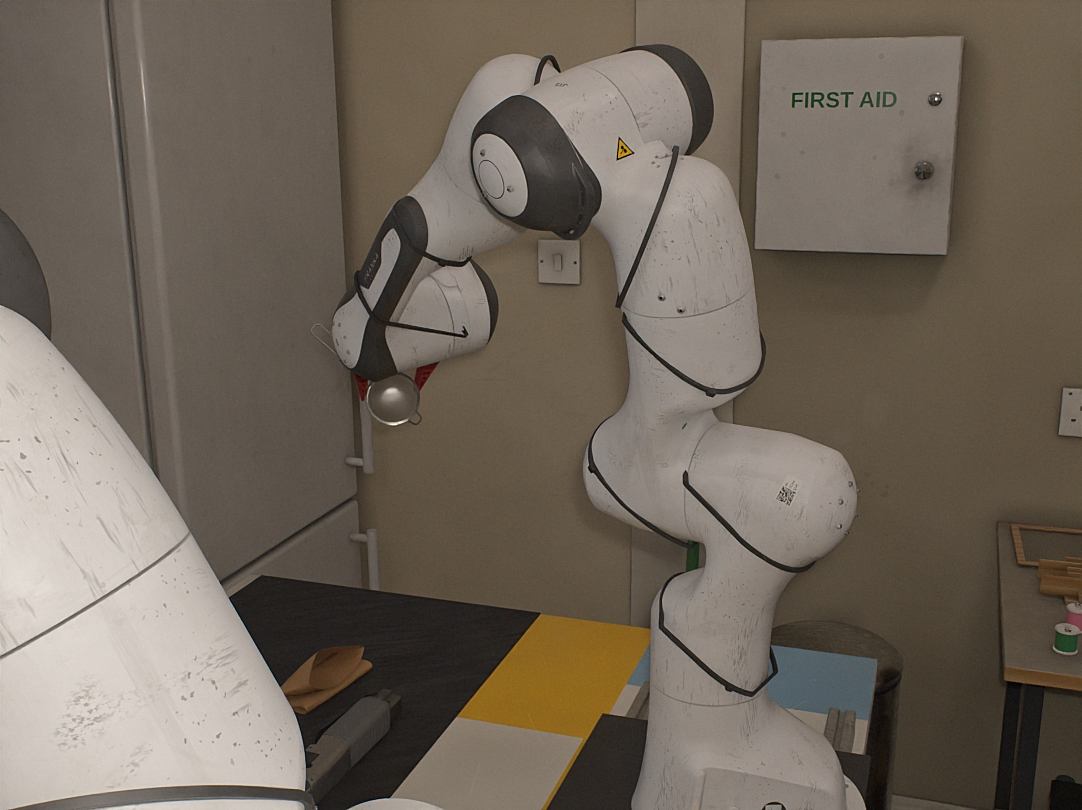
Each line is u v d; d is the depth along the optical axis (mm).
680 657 1052
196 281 1943
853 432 2190
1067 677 1560
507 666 1511
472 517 2506
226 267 2020
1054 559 1947
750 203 2151
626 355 2302
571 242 2274
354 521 2531
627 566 2413
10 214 1929
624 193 904
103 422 372
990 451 2116
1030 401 2072
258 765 366
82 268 1907
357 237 2435
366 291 1188
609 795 1164
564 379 2358
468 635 1597
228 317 2037
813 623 2203
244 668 378
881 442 2178
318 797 1207
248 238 2076
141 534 360
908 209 1937
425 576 2582
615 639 1583
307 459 2325
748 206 2153
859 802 1132
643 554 2388
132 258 1885
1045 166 1973
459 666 1510
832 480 968
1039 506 2111
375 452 2547
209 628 370
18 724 330
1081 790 2040
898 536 2210
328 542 2430
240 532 2121
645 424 992
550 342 2349
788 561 992
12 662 329
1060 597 1800
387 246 1136
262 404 2158
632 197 899
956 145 2011
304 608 1688
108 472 359
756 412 2243
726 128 2127
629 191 902
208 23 1921
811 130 1958
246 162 2052
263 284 2131
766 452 987
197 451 1981
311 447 2336
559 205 898
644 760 1124
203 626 368
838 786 1078
